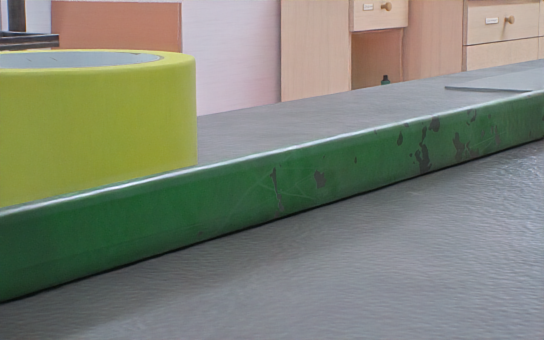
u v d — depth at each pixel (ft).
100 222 1.009
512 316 0.895
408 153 1.442
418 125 1.455
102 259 1.016
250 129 1.918
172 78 1.360
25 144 1.285
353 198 1.349
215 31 12.162
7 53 1.541
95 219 1.004
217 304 0.932
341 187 1.322
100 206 1.007
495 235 1.162
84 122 1.291
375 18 12.785
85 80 1.284
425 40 13.347
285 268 1.041
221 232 1.150
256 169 1.187
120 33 12.131
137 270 1.037
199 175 1.113
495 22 13.582
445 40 13.199
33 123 1.281
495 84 2.553
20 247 0.937
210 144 1.761
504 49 13.857
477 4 13.162
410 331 0.860
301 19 12.813
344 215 1.258
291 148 1.237
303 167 1.256
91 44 12.385
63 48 12.632
